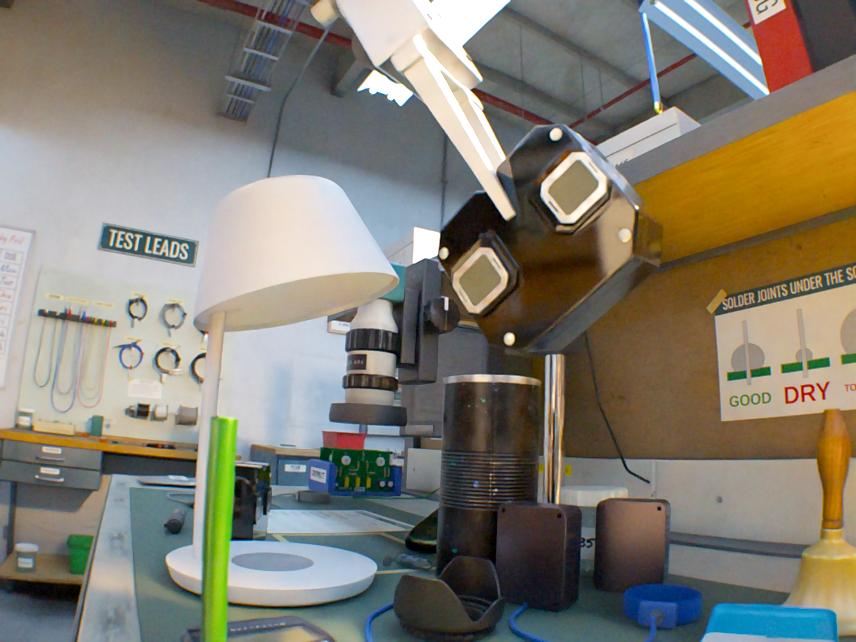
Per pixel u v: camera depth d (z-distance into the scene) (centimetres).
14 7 274.7
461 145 30.0
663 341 88.3
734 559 56.7
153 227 308.6
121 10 314.3
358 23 31.7
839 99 41.5
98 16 305.2
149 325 296.3
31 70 278.3
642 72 392.7
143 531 57.9
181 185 321.7
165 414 282.7
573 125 396.5
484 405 51.3
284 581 39.3
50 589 239.8
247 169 346.7
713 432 77.1
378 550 62.6
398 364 67.9
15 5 275.1
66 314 267.8
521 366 114.4
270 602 36.9
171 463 290.7
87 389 271.5
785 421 67.3
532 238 29.2
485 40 373.3
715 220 70.4
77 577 214.9
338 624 35.3
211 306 43.0
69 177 285.0
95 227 289.8
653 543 44.6
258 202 45.3
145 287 298.5
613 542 46.5
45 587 238.6
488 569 39.3
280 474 268.0
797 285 68.7
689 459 79.9
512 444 50.6
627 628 35.3
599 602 42.3
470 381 52.3
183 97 330.4
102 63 303.8
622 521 46.6
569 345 78.5
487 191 29.9
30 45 279.0
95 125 297.2
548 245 28.6
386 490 131.3
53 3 289.2
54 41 287.8
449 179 432.6
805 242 68.5
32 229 269.6
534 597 41.2
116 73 308.1
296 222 44.7
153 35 324.5
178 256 313.7
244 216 45.0
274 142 357.7
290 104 371.0
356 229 48.2
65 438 221.0
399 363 67.4
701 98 391.2
